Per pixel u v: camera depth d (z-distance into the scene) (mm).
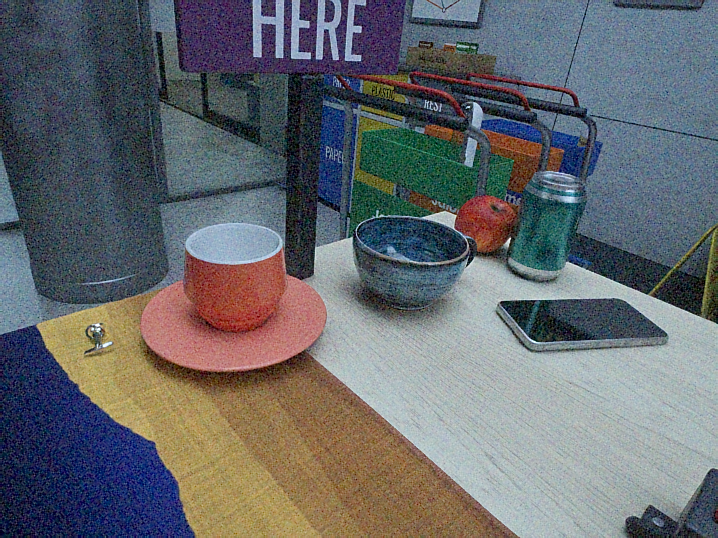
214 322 355
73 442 278
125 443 280
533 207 492
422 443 304
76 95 1651
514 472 290
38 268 1972
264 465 275
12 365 329
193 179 3597
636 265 2304
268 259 339
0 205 2834
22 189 1791
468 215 555
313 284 474
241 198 3325
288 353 341
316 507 255
